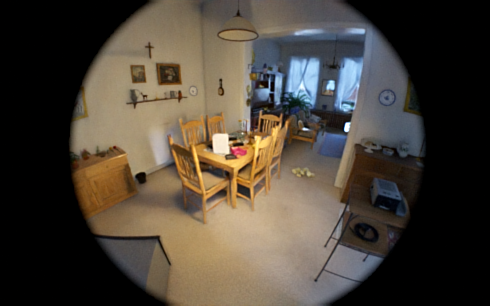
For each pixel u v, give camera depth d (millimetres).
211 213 2103
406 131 1877
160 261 1200
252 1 2414
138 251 1095
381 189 969
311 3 1981
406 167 1657
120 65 2116
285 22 2284
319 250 1594
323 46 5682
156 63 2578
